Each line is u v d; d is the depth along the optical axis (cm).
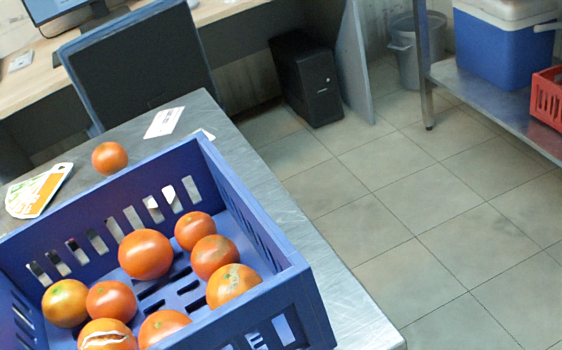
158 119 87.0
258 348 52.9
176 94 157.0
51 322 54.5
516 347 158.9
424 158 217.7
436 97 246.7
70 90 199.1
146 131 85.4
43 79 151.5
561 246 181.1
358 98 233.6
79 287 55.5
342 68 230.9
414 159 217.9
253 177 72.8
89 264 59.8
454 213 195.8
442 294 173.6
